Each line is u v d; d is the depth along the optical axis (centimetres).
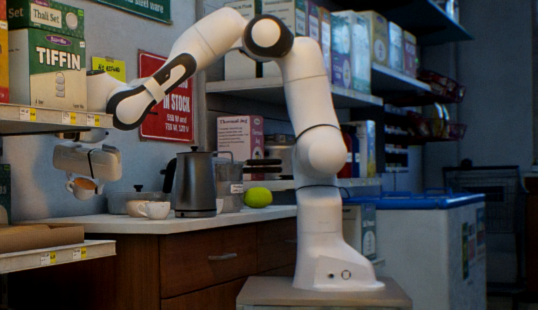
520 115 666.1
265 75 313.8
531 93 661.6
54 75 185.2
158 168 298.2
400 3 479.7
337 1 475.3
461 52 687.6
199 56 213.4
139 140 286.8
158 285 201.4
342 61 362.0
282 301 196.0
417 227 413.4
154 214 214.5
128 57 281.0
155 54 296.1
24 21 178.9
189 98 318.7
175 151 309.6
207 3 328.5
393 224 419.4
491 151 677.8
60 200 246.7
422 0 477.7
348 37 371.0
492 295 665.0
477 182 649.9
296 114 211.4
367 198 507.2
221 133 324.8
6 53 171.1
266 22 205.6
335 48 354.4
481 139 681.5
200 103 325.5
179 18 313.3
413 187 651.0
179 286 206.2
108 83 219.2
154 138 294.9
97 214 261.6
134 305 205.1
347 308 192.8
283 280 230.4
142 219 221.1
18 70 179.4
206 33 213.2
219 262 226.5
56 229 187.0
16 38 179.6
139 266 204.1
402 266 417.6
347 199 472.0
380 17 439.0
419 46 674.6
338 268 208.6
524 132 664.9
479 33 680.1
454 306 421.5
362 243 386.6
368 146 397.0
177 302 205.2
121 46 277.2
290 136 372.3
